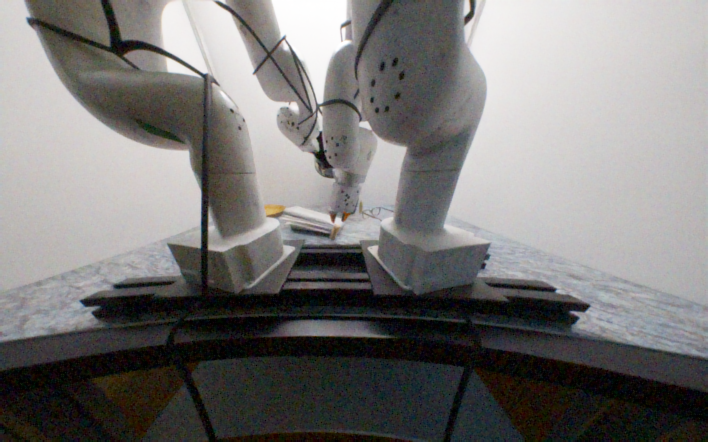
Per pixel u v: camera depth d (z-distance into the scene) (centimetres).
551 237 40.4
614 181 34.0
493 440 49.3
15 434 35.1
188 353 22.6
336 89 23.6
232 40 68.6
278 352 23.1
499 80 53.7
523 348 21.0
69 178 37.9
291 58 32.3
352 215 73.4
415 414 51.2
